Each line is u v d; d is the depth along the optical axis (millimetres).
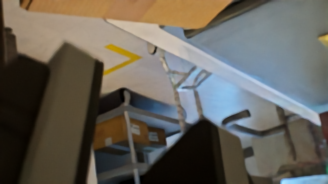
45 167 55
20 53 2415
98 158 3503
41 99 68
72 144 60
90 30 2331
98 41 2448
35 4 229
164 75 3011
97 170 3449
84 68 72
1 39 167
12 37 2162
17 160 59
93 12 244
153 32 502
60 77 68
